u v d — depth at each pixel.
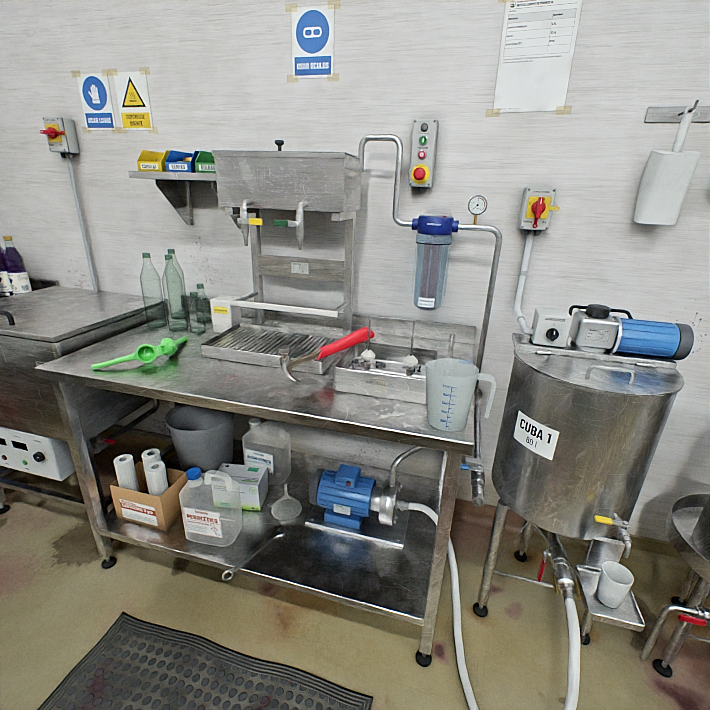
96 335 1.473
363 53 1.336
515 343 1.204
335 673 1.254
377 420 1.021
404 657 1.304
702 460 1.513
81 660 1.259
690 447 1.508
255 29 1.395
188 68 1.500
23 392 1.451
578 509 1.098
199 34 1.448
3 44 1.658
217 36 1.435
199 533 1.430
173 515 1.527
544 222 1.309
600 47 1.175
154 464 1.462
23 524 1.754
